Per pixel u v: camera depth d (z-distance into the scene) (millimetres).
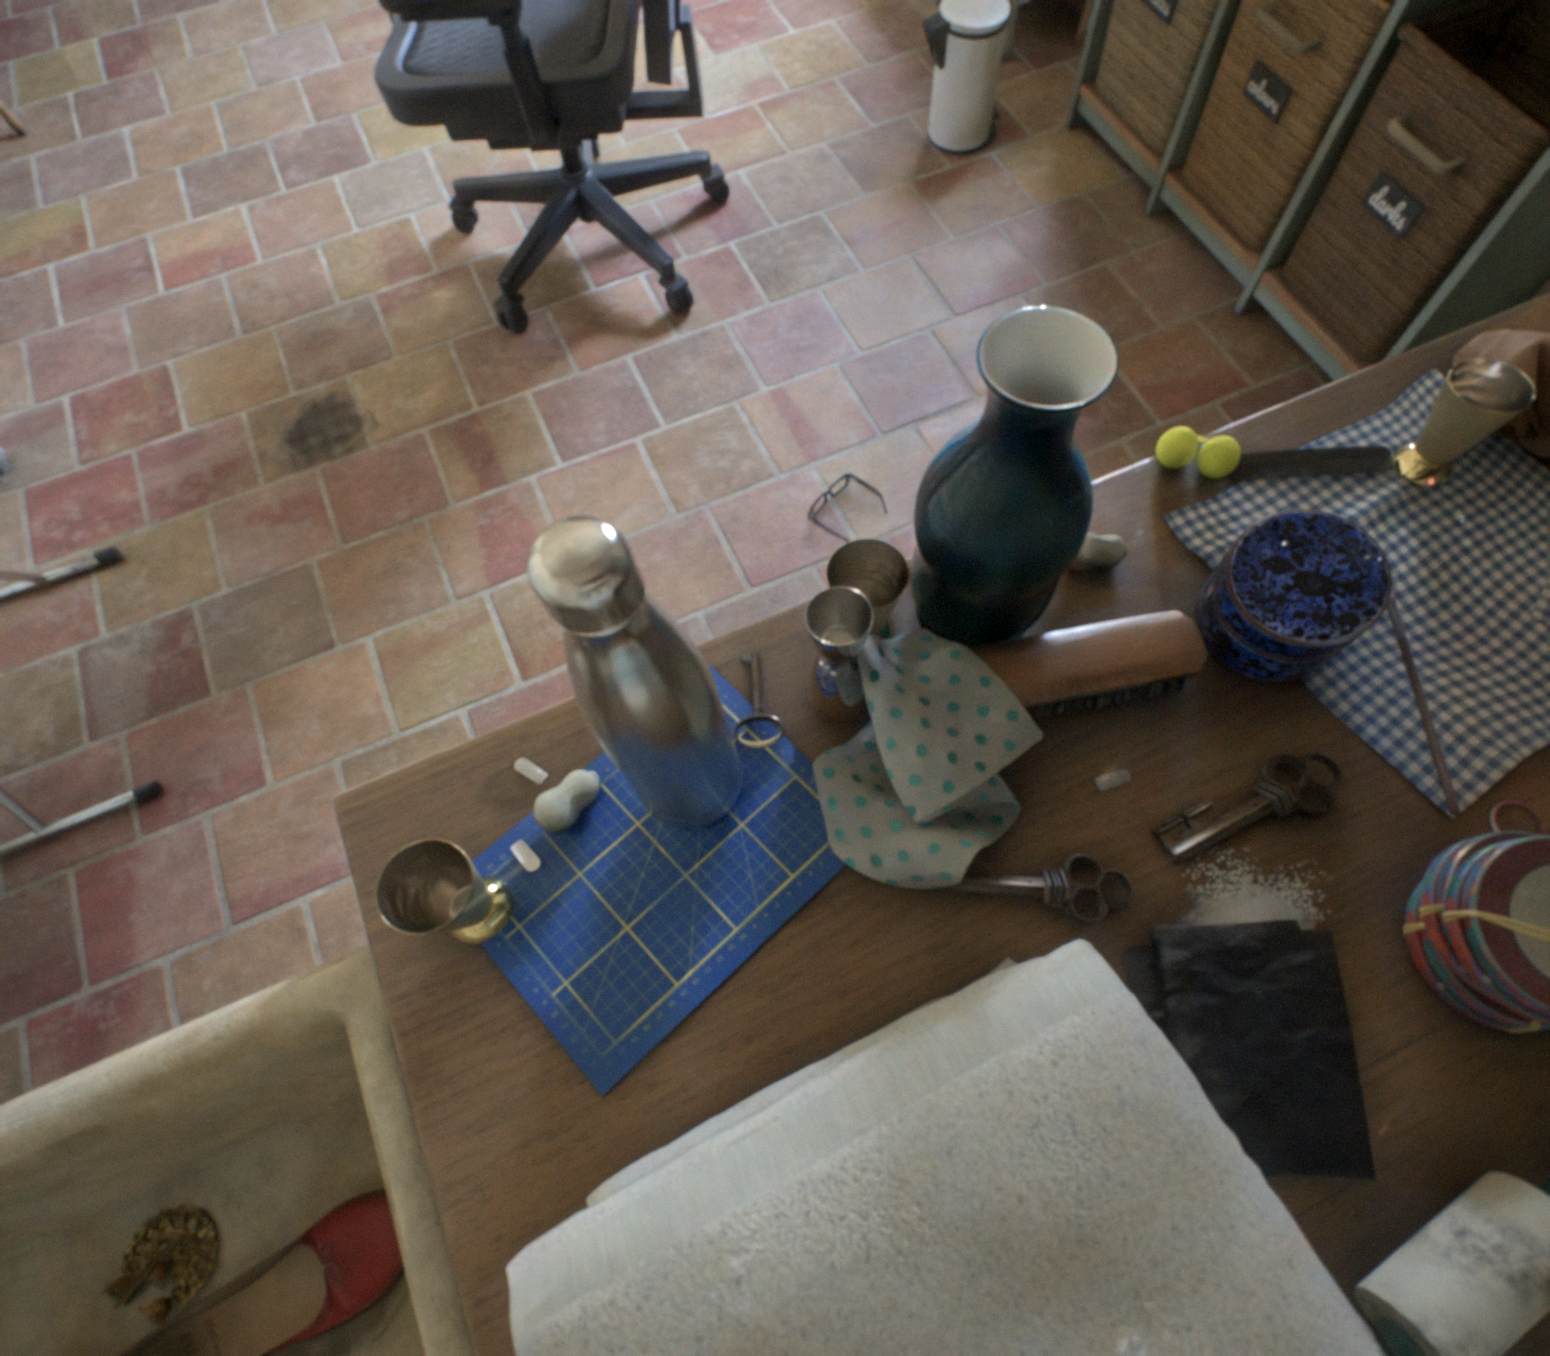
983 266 1949
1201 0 1644
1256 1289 266
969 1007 315
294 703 1570
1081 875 493
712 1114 450
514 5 1311
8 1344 618
